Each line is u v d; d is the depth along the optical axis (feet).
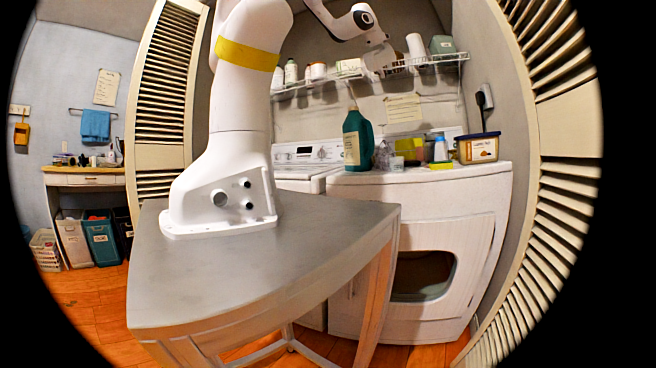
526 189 0.974
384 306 0.831
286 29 0.895
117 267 2.411
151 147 2.234
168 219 0.685
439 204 1.502
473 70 2.373
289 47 5.663
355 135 2.355
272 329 0.314
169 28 2.474
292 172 2.614
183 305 0.229
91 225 2.195
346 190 2.027
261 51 0.877
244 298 0.305
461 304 0.988
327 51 4.987
